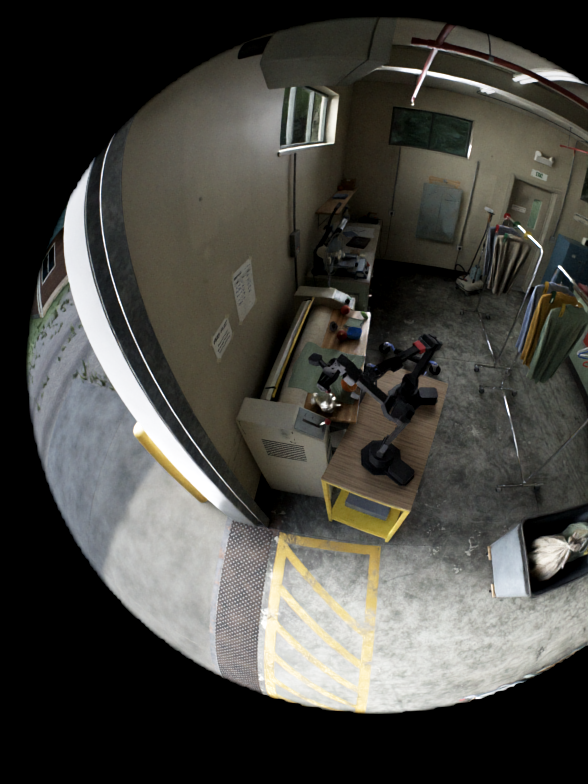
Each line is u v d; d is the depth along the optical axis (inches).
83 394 89.74
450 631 53.40
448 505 84.80
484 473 93.74
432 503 85.11
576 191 133.89
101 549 43.02
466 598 61.73
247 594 56.45
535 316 80.54
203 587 53.75
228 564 62.07
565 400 121.95
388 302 162.67
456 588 64.42
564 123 82.54
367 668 42.89
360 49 14.19
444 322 154.56
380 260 189.35
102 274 18.23
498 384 125.45
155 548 57.22
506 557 57.89
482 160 134.53
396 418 45.34
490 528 78.94
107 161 8.90
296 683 33.36
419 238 176.43
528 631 48.67
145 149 16.40
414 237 176.23
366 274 110.11
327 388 48.16
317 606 58.03
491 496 87.37
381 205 162.44
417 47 41.52
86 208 11.32
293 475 70.90
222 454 54.26
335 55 14.43
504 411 114.55
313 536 73.97
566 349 78.44
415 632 53.65
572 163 120.06
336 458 57.89
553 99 47.55
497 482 91.26
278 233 71.61
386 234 176.14
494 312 168.80
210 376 48.20
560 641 39.32
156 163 20.16
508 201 150.40
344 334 78.11
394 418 45.46
